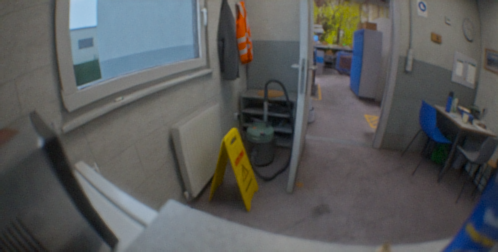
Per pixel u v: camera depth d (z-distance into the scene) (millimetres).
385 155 1872
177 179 1251
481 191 707
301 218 1242
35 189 117
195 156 1284
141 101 881
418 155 1749
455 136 1426
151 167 997
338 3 8497
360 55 3682
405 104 1693
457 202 850
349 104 3706
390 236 904
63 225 152
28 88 302
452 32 1017
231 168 1863
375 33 3281
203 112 1323
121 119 769
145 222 343
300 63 1070
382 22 3178
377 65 3560
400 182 1400
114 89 717
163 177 1105
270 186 1602
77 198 189
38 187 123
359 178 1576
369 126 2654
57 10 336
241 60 1981
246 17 1868
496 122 596
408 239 812
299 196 1461
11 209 65
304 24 963
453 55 1128
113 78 714
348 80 6453
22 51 241
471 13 661
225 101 1864
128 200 397
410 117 1713
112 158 728
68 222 163
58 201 153
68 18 400
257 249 244
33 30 260
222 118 1849
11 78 218
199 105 1430
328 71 8433
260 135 1740
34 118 231
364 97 3996
